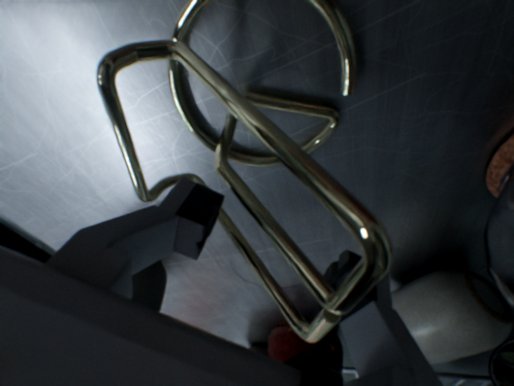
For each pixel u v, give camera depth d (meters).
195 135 0.135
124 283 0.066
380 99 0.116
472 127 0.121
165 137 0.145
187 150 0.150
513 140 0.120
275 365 0.051
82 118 0.142
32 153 0.165
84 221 0.217
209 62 0.113
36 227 0.233
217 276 0.265
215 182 0.167
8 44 0.118
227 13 0.099
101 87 0.075
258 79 0.116
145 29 0.106
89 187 0.184
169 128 0.140
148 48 0.079
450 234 0.178
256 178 0.160
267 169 0.154
